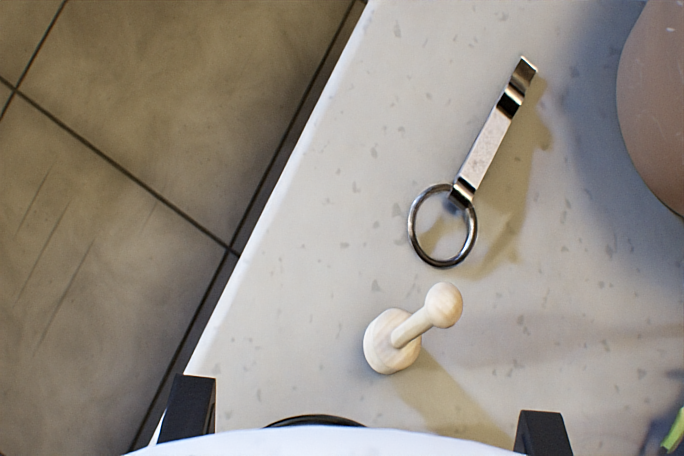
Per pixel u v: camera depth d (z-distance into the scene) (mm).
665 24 364
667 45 362
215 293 1079
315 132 417
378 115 422
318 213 411
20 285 1051
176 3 1126
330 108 419
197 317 1073
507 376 411
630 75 413
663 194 423
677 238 432
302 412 397
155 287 1071
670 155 391
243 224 1096
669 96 369
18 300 1048
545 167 429
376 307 408
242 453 61
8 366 1035
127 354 1055
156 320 1066
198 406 90
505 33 436
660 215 433
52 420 1033
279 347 400
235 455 60
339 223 412
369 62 425
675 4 352
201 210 1092
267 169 1113
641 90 399
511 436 408
